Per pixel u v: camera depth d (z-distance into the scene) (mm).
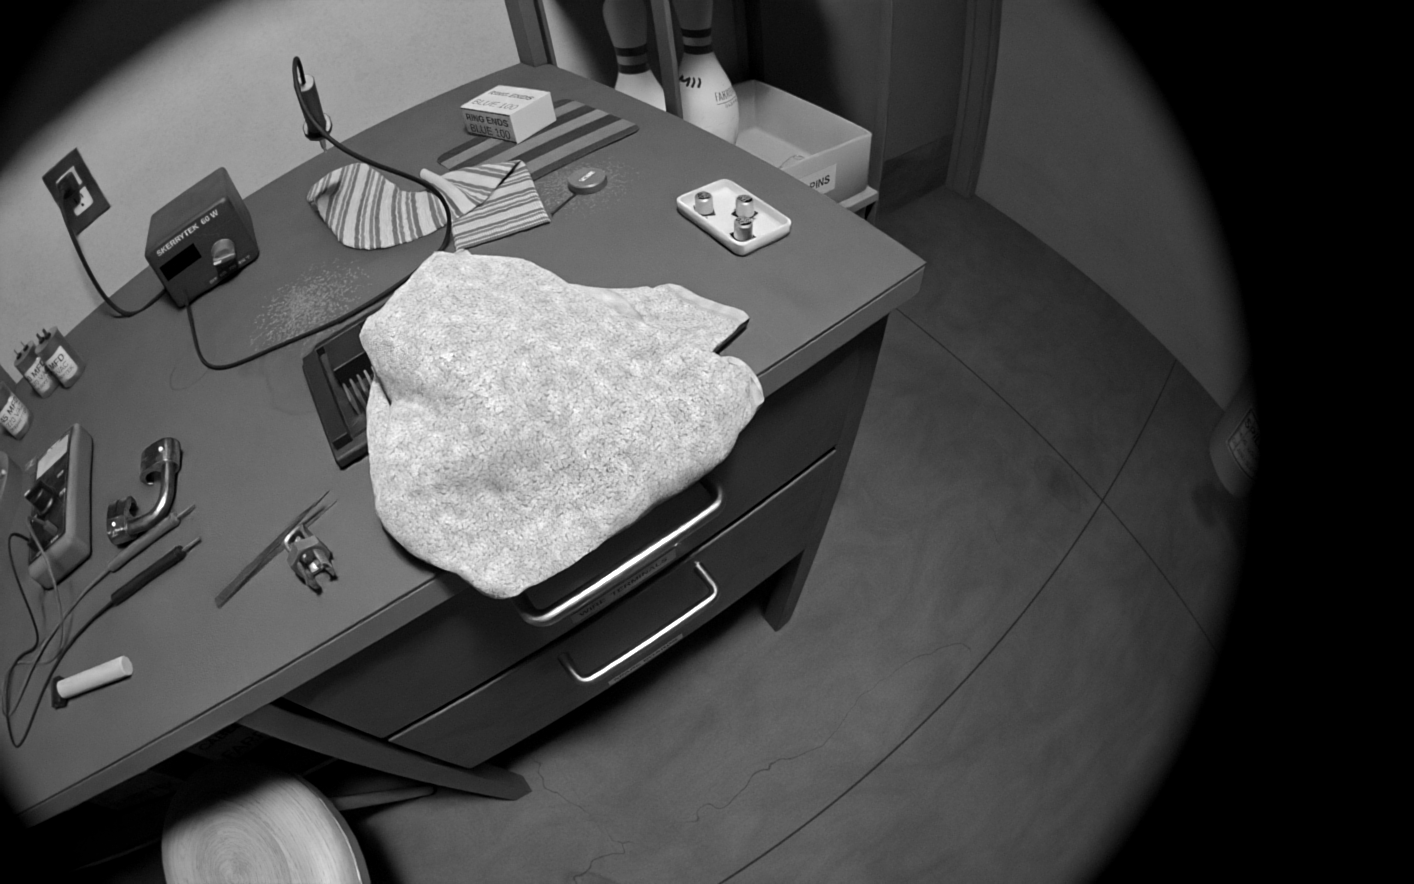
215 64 584
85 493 442
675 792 1015
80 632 366
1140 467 1139
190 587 380
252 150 705
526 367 343
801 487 630
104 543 420
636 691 1148
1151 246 1212
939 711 986
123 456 479
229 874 530
